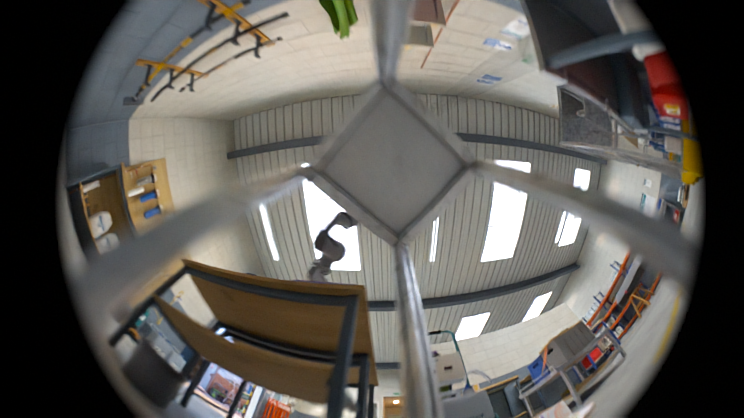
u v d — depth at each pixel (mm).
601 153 1302
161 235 89
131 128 682
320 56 1383
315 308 686
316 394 424
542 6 298
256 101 2294
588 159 2785
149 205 1175
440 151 525
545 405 723
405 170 544
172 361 622
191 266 672
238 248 3285
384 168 543
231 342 348
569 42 347
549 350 840
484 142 2869
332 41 1141
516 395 1352
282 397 3214
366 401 575
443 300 4179
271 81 1715
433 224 3066
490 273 4078
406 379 187
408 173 547
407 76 2095
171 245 91
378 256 3858
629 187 1886
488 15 658
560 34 344
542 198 238
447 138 477
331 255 880
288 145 2931
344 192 553
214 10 310
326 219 3963
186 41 350
